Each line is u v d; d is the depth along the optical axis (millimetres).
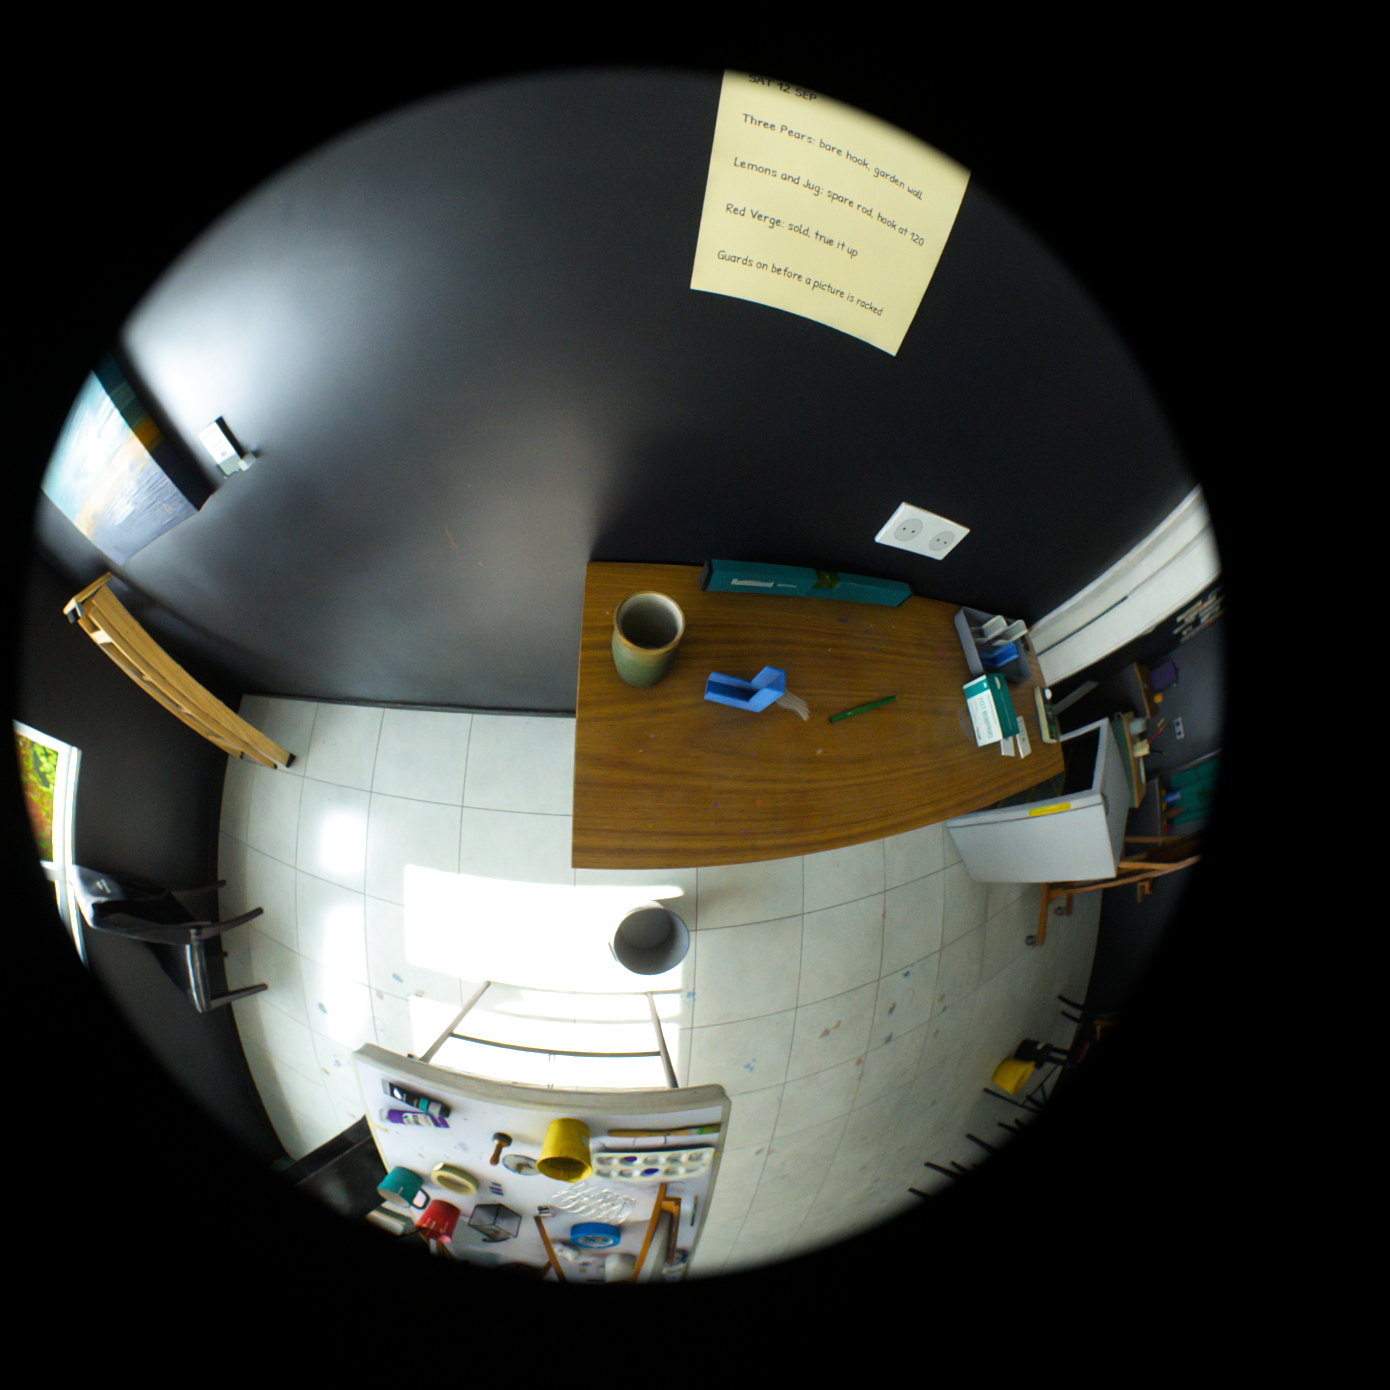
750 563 463
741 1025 866
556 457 349
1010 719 369
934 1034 684
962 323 115
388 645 785
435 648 805
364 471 325
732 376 249
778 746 412
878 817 374
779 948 999
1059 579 376
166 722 735
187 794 809
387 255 108
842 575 467
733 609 488
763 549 483
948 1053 589
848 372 217
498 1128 255
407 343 196
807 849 361
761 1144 535
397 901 1013
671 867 355
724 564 459
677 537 472
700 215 109
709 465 355
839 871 1113
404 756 1243
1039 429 160
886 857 1123
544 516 435
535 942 1004
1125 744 525
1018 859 738
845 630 484
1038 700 440
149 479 144
